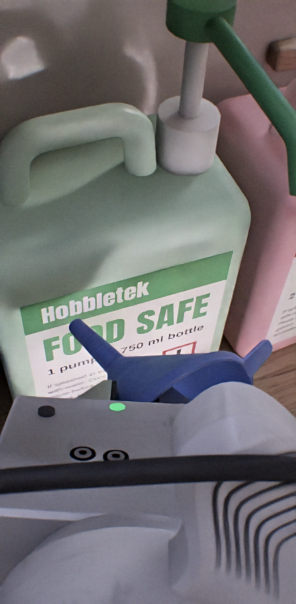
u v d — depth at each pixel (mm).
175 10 335
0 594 153
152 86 533
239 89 575
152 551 144
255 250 491
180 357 296
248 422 122
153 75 524
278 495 123
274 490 123
